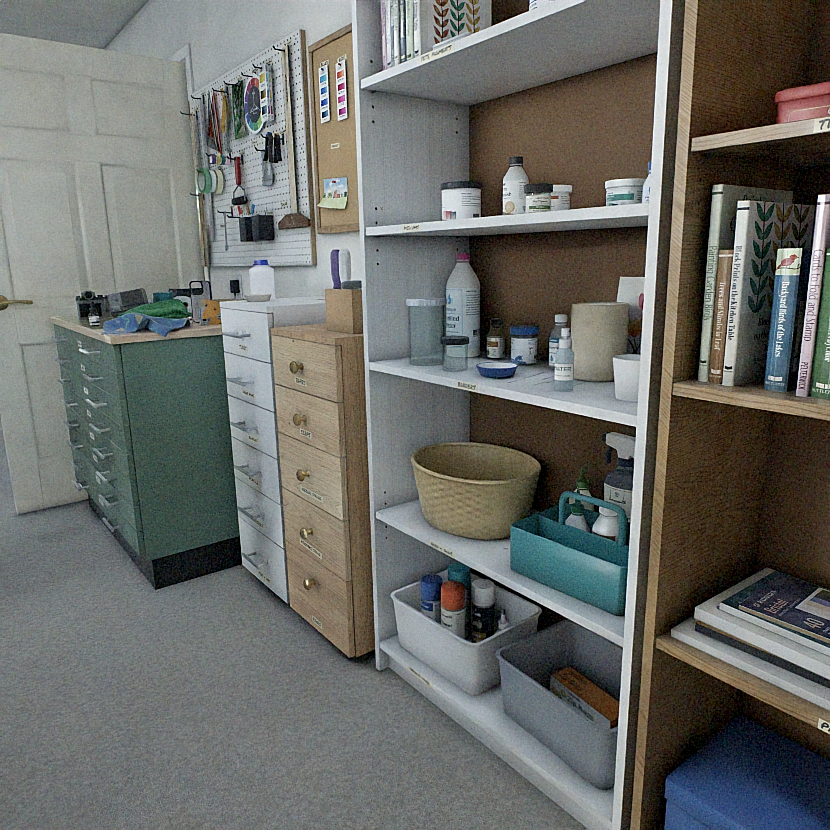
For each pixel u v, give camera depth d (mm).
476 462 1765
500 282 1687
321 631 1945
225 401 2322
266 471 2089
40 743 1567
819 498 1149
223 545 2425
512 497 1488
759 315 954
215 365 2278
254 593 2264
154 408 2178
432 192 1655
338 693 1732
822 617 991
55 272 2935
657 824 1197
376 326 1623
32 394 2964
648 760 1133
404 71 1356
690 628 1070
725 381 948
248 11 2561
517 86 1492
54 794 1414
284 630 2033
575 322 1316
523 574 1348
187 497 2298
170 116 3128
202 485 2324
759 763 1152
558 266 1529
